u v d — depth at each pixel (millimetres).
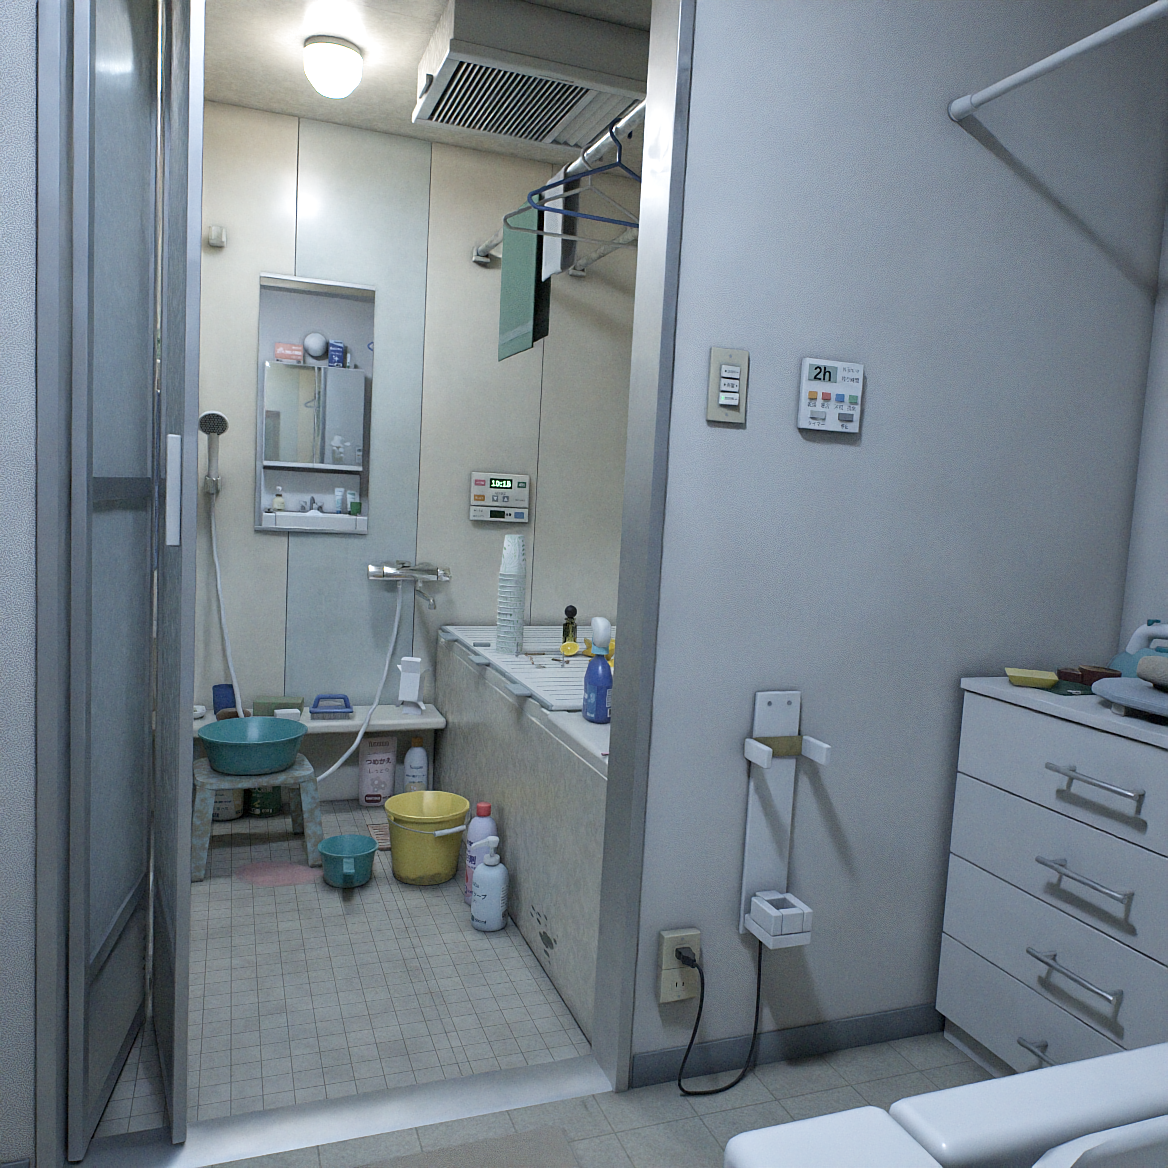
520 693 2205
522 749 2237
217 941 2113
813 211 1621
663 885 1657
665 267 1528
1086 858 1555
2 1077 1319
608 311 3279
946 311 1739
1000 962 1723
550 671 2479
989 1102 379
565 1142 1509
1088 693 1710
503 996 1951
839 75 1611
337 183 2928
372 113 2808
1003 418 1811
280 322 2907
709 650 1640
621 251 3273
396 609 3130
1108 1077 401
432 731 3167
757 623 1668
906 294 1705
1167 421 1886
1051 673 1794
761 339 1612
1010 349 1799
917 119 1674
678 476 1584
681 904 1673
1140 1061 414
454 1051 1752
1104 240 1852
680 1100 1647
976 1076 1765
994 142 1737
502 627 2694
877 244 1673
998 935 1728
